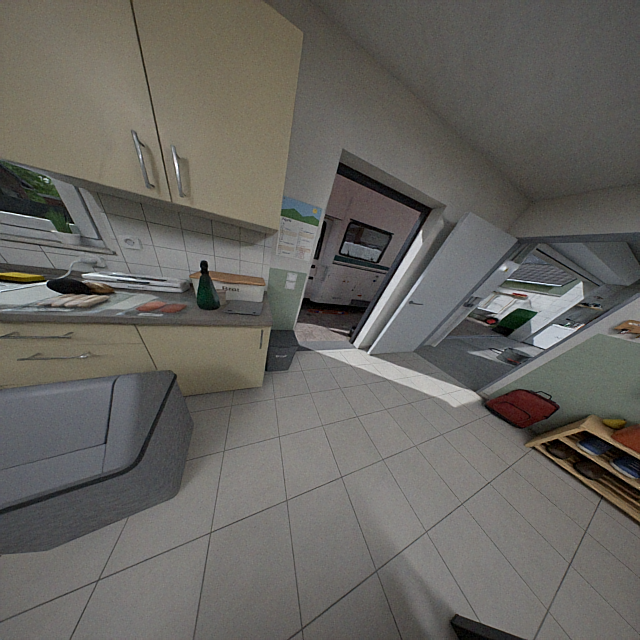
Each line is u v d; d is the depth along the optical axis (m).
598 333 1.145
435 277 1.504
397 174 1.010
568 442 1.068
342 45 0.658
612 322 1.103
